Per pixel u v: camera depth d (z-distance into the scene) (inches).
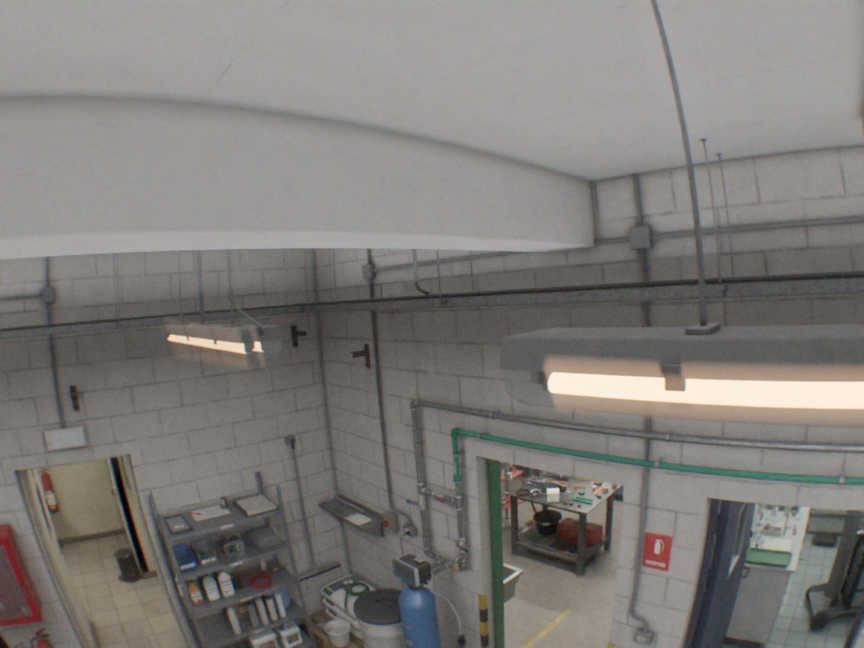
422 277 123.75
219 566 115.30
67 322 102.97
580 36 32.58
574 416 94.50
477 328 111.71
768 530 122.30
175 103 36.54
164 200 36.48
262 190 43.40
